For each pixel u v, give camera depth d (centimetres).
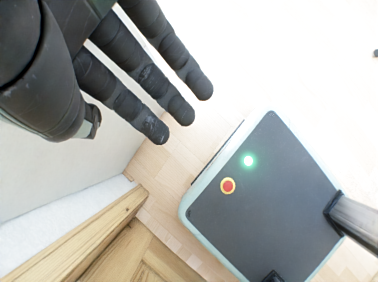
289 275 67.1
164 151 95.3
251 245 67.8
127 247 73.8
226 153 67.5
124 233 79.4
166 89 13.3
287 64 88.7
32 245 32.8
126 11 9.1
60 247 36.4
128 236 79.9
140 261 74.6
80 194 57.7
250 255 68.0
